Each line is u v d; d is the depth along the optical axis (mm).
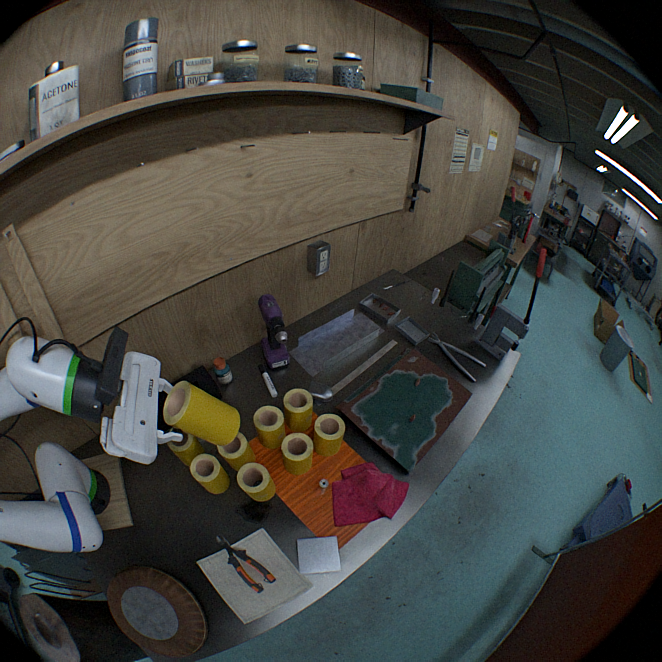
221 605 450
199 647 316
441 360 1056
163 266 653
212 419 447
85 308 545
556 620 324
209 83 333
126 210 503
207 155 557
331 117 695
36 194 316
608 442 1443
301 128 665
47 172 310
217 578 508
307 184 807
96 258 509
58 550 273
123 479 671
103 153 385
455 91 957
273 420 800
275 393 921
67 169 343
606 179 3191
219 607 445
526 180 3316
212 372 992
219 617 421
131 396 397
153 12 207
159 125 432
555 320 2670
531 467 1479
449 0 394
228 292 876
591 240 4176
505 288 2691
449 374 1007
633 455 1226
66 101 209
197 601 428
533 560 965
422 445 763
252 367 1015
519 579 896
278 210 799
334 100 657
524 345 2353
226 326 949
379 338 1132
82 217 432
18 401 309
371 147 870
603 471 1260
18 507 241
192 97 317
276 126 617
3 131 162
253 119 565
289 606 468
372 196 1032
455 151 1267
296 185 784
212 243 718
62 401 296
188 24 287
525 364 2178
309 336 1099
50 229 385
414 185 1165
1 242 293
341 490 703
